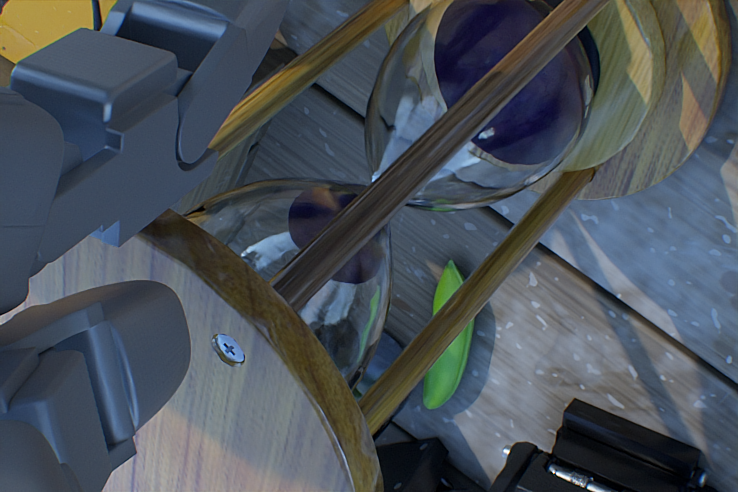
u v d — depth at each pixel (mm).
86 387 211
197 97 260
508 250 418
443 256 525
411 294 545
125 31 275
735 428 493
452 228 515
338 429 276
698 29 406
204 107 264
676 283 473
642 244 472
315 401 273
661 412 508
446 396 551
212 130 270
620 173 448
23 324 226
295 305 287
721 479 509
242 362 279
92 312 230
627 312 493
